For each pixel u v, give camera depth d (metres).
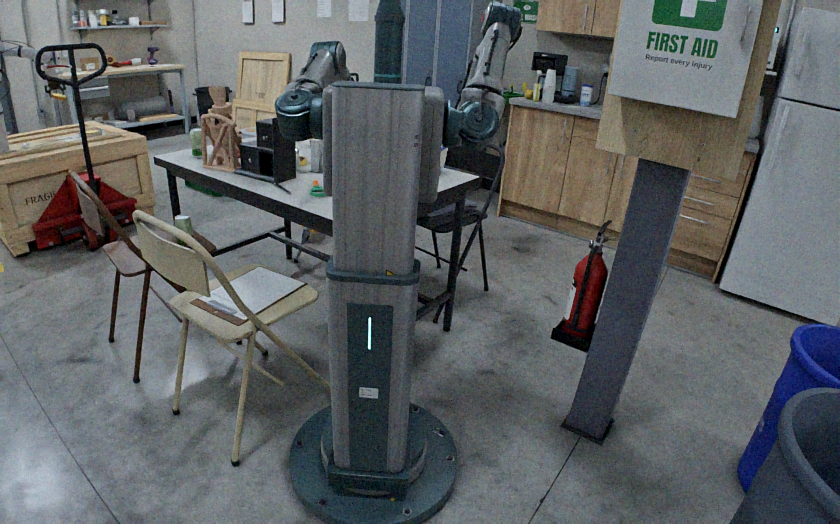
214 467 1.405
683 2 0.911
